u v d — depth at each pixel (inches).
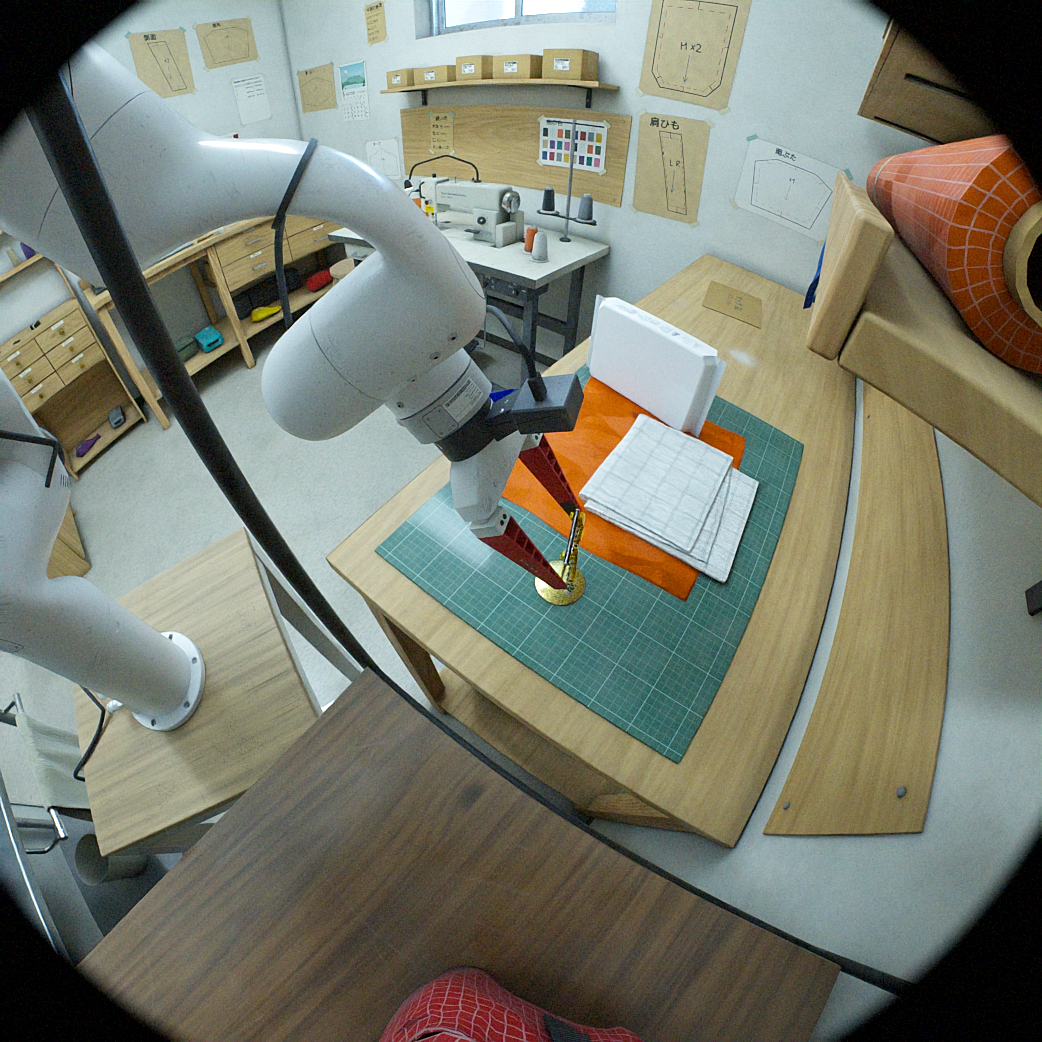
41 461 8.80
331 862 6.17
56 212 3.17
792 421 28.65
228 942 4.78
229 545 20.32
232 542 20.44
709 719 16.39
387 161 71.96
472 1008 3.35
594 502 22.76
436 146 63.56
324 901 5.65
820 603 19.55
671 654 18.22
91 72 2.49
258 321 88.36
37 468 8.68
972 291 2.80
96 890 22.56
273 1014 4.03
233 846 6.05
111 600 11.94
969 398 2.58
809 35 23.27
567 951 5.25
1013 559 7.00
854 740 10.52
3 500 7.36
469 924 5.60
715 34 28.76
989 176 2.00
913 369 2.89
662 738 15.93
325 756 7.50
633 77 38.50
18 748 35.57
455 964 5.08
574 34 37.17
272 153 4.64
